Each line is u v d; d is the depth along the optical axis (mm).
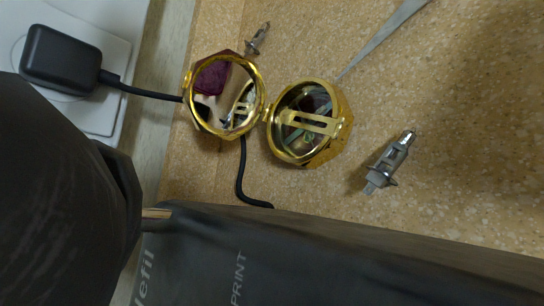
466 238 147
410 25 194
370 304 58
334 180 212
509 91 147
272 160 266
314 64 252
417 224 165
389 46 202
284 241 82
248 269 85
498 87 151
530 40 146
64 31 200
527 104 141
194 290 103
